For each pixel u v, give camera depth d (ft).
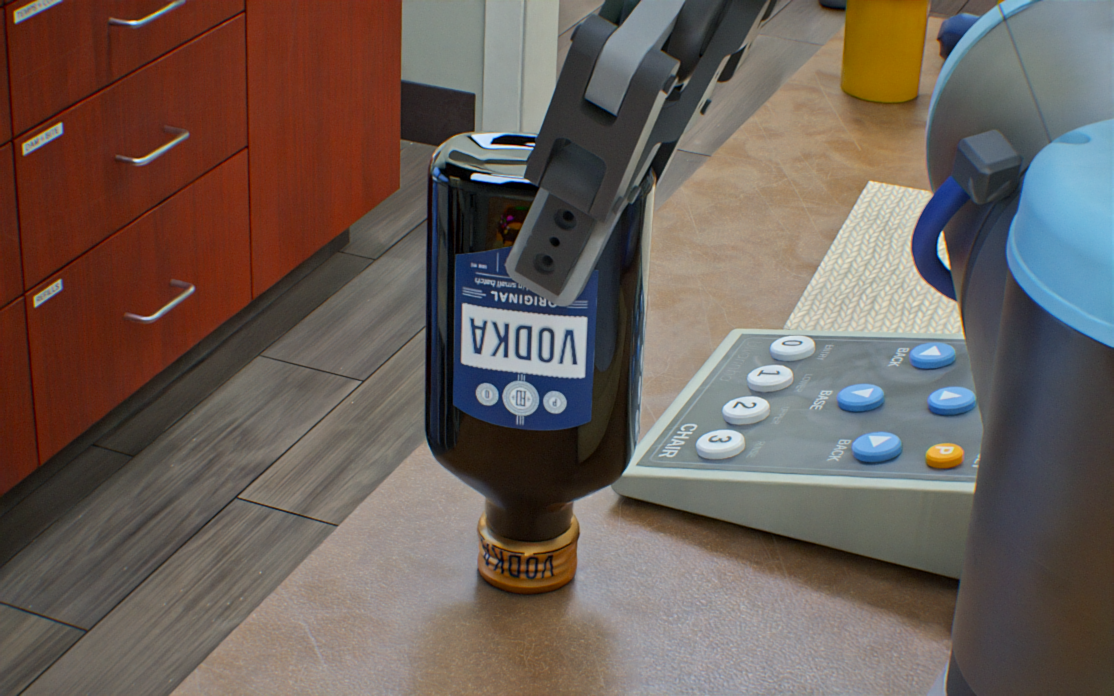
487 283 1.984
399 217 10.188
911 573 2.227
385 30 9.151
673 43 1.743
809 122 3.368
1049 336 1.315
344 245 9.855
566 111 1.718
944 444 2.232
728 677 2.052
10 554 7.472
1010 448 1.378
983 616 1.439
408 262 9.748
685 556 2.240
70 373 7.428
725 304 2.775
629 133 1.702
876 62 3.431
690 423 2.400
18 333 7.068
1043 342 1.322
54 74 6.923
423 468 2.376
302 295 9.404
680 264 2.877
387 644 2.077
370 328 9.149
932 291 2.813
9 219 6.871
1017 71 1.702
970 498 2.154
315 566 2.192
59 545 7.541
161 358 8.002
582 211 1.861
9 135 6.764
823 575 2.218
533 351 2.009
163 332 7.974
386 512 2.291
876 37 3.411
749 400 2.407
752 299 2.791
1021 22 1.780
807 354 2.519
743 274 2.858
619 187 1.756
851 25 3.438
